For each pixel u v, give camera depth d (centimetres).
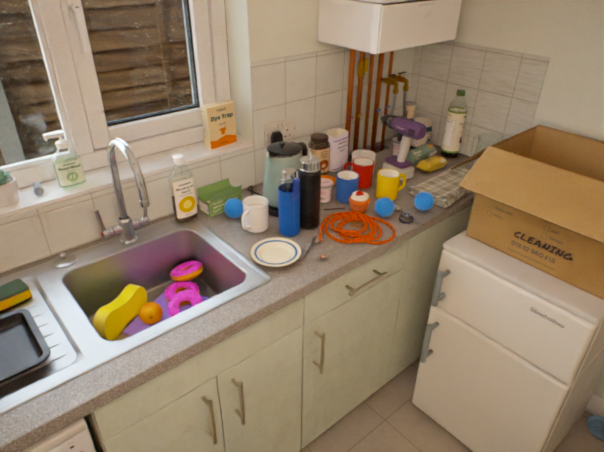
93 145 151.3
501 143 153.0
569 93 170.6
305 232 153.9
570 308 133.4
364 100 204.5
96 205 144.3
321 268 137.2
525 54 177.0
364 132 205.4
